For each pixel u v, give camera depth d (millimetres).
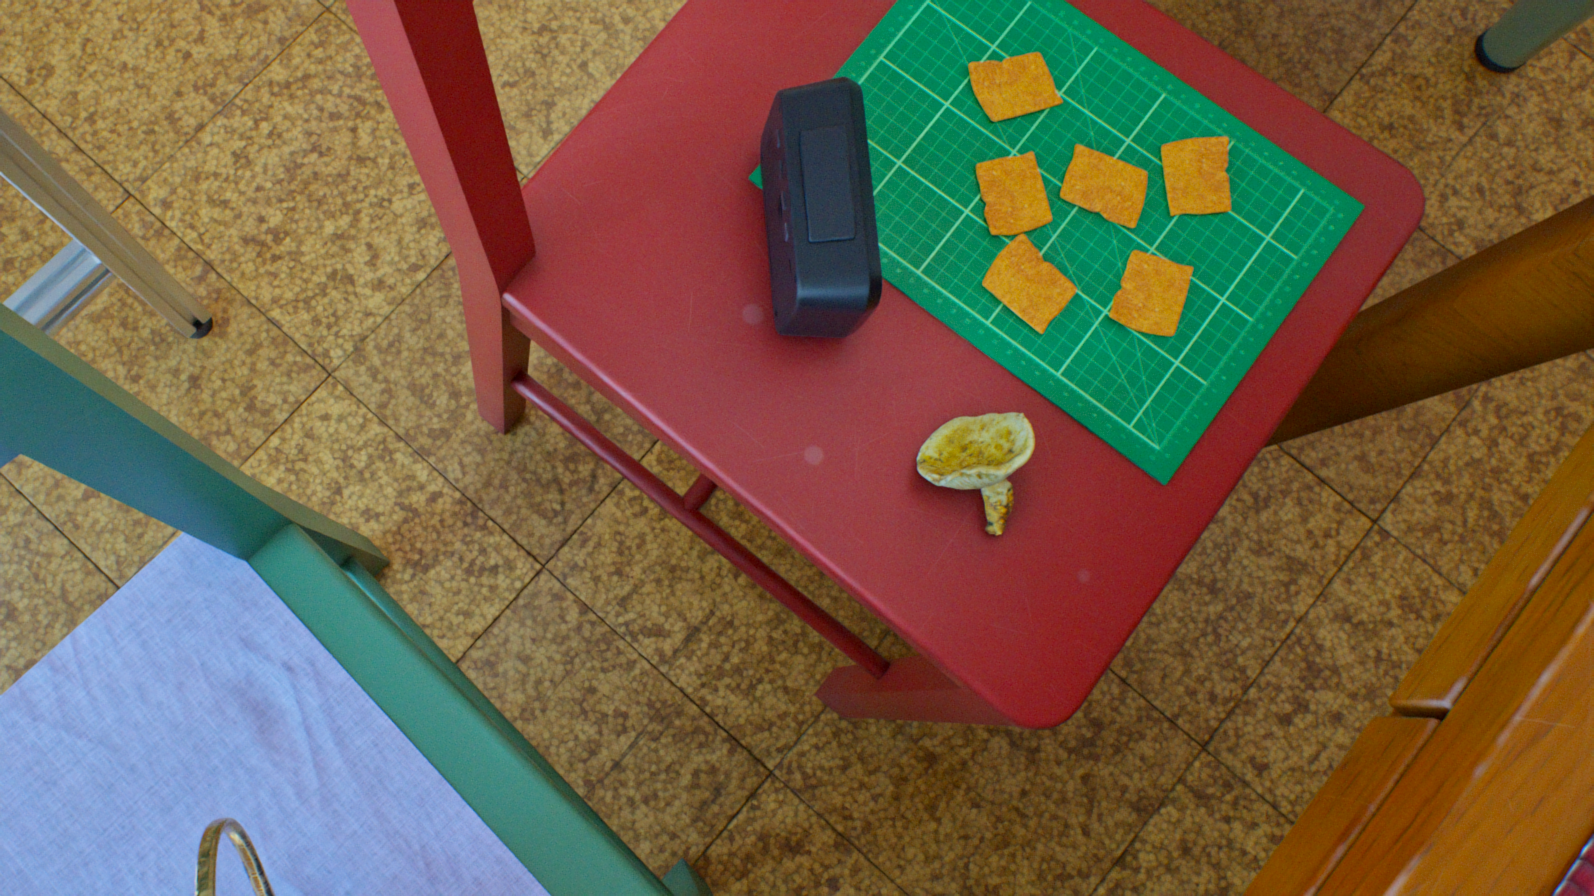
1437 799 278
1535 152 1123
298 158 1113
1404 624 1029
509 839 551
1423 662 323
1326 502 1051
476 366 844
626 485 1050
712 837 988
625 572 1034
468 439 1057
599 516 1044
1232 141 625
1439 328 631
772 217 589
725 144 625
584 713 1008
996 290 603
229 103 1124
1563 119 1131
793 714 1009
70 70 1131
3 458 378
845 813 992
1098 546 582
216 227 1098
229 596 573
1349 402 733
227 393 1065
